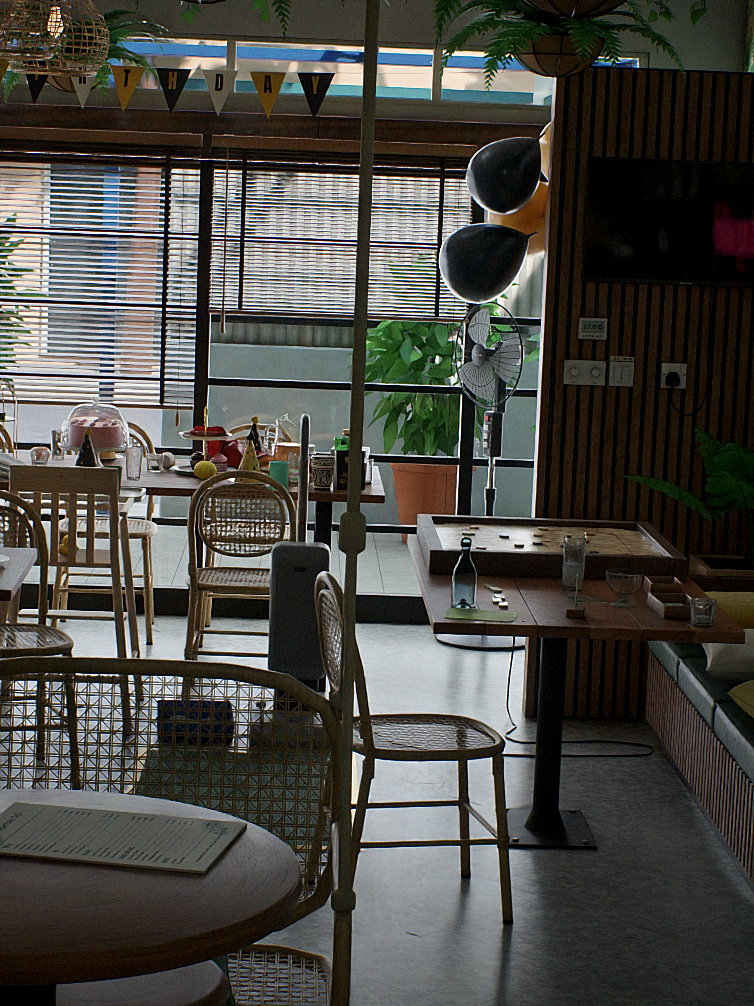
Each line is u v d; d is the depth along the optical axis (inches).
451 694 322.11
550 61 269.39
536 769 251.59
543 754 250.68
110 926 88.01
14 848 97.45
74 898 91.34
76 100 362.88
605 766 283.49
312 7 362.02
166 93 320.26
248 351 481.76
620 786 273.83
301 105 364.12
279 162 366.68
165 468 334.96
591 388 303.65
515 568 248.51
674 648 272.74
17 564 243.66
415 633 367.35
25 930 87.13
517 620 222.03
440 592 236.52
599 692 309.51
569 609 224.67
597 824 256.30
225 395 482.91
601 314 301.76
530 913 222.71
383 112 364.68
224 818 104.07
